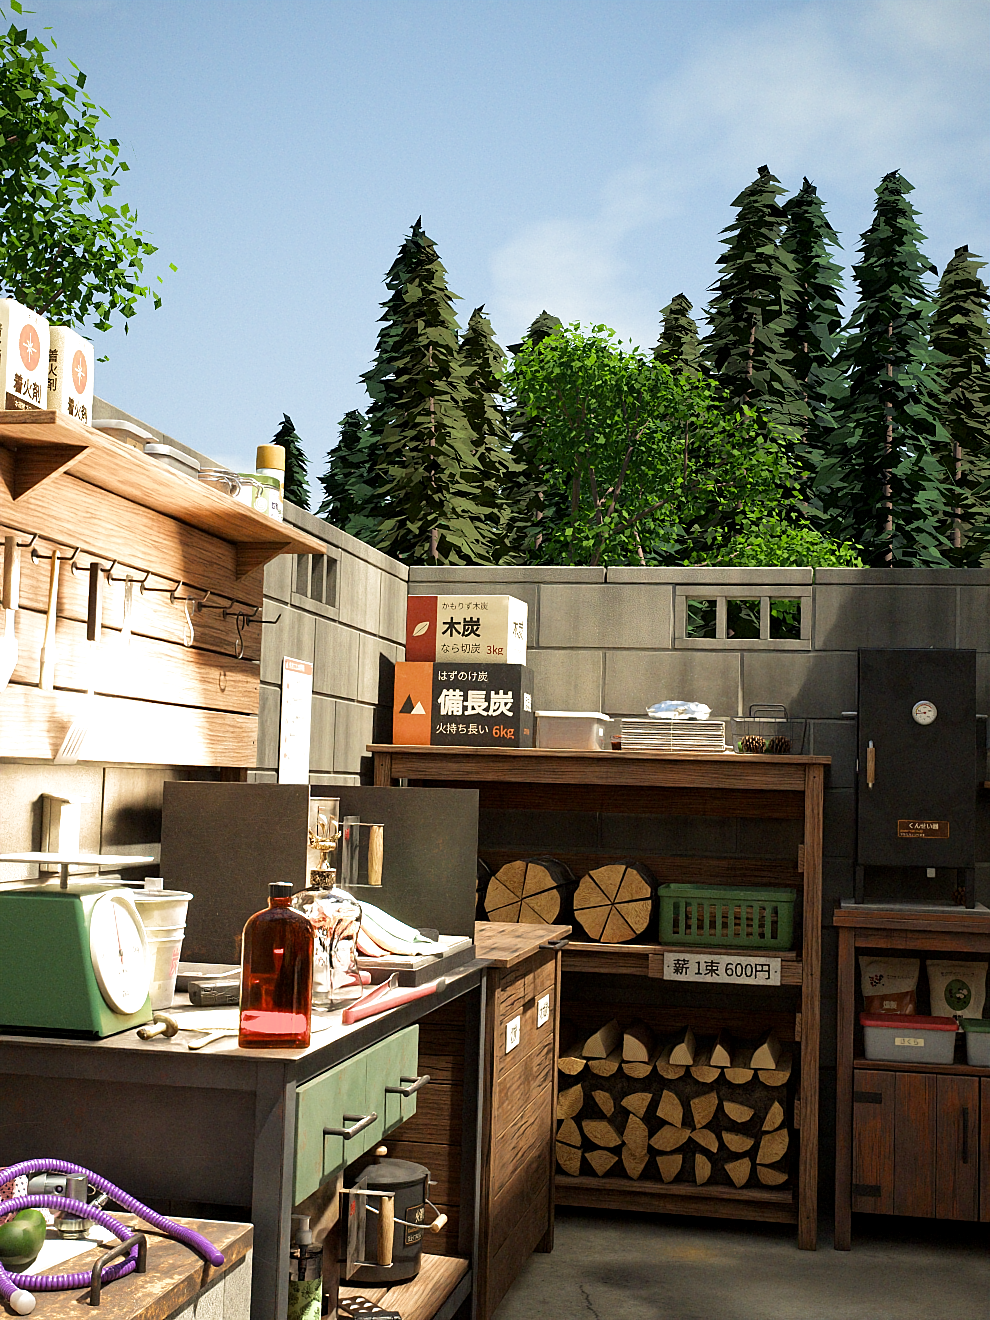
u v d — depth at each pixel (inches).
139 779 121.21
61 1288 69.33
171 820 117.23
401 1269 121.87
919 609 185.85
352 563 174.85
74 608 103.44
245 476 126.55
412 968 113.23
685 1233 171.29
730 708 189.10
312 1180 87.09
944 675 170.46
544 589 194.49
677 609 191.21
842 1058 167.94
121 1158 86.31
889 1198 165.28
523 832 192.64
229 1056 83.32
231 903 115.86
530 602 194.69
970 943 166.59
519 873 176.58
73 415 97.99
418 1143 133.95
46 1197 75.84
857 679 173.56
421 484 1968.00
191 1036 88.72
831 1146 183.02
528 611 194.65
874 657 172.00
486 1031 133.27
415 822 134.01
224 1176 85.14
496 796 192.33
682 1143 171.09
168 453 109.43
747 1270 158.73
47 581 99.80
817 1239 170.53
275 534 127.05
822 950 184.92
